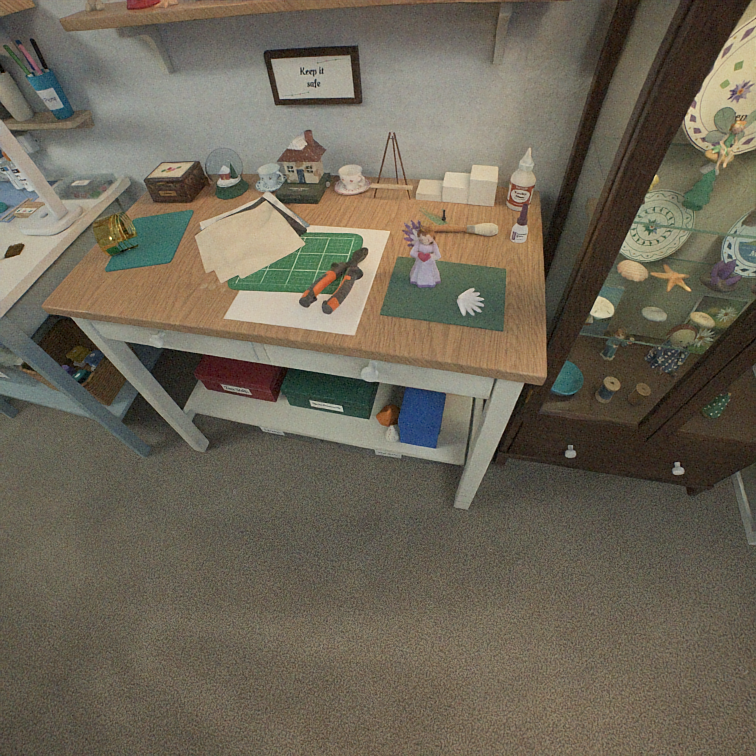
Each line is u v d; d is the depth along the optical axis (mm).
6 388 1374
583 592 1055
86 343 1411
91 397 1126
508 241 758
